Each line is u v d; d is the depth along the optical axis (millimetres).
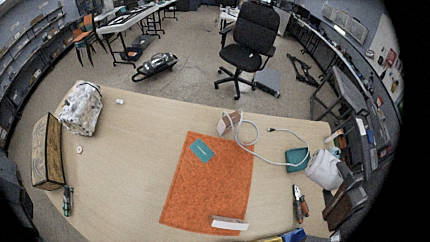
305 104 1434
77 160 327
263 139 426
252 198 283
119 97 559
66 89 1600
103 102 536
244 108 1421
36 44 1455
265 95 1555
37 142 219
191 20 3483
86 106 393
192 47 2315
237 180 331
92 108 422
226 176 344
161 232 211
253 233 187
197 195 305
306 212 162
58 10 1853
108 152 381
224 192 307
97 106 483
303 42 2995
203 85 1660
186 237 203
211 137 440
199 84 1671
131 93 577
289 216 193
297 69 2038
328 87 1722
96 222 178
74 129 353
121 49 2366
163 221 238
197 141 429
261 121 481
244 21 1237
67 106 326
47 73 2043
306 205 184
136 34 2862
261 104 1456
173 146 420
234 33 1413
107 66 1978
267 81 1616
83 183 271
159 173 353
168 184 330
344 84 647
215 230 217
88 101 410
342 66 1330
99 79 1750
